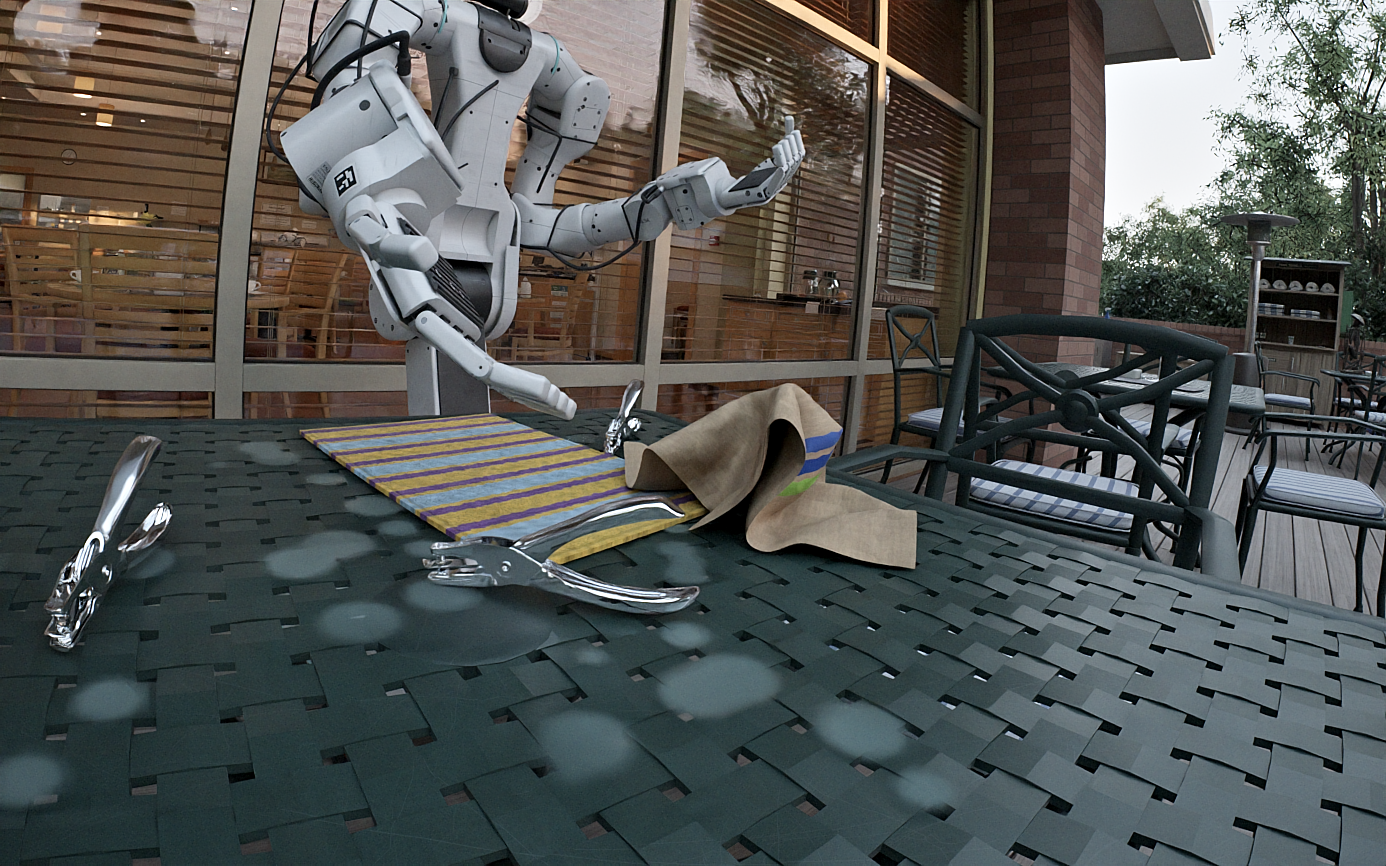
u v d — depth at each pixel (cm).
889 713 24.4
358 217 32.1
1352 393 331.1
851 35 271.7
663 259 214.9
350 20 76.6
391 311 34.6
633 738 22.4
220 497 40.1
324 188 39.9
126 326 255.0
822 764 21.0
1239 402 142.8
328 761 94.0
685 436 47.7
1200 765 18.0
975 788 19.1
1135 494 142.0
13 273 204.9
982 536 46.5
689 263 800.5
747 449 48.6
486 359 33.5
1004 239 342.1
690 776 20.3
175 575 28.5
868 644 30.2
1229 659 25.2
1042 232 324.0
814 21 255.1
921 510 52.8
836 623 32.5
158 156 1018.8
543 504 46.8
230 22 734.7
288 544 35.2
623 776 20.0
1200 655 26.2
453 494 46.7
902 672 27.6
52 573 25.2
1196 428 211.8
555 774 19.9
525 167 123.6
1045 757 20.2
